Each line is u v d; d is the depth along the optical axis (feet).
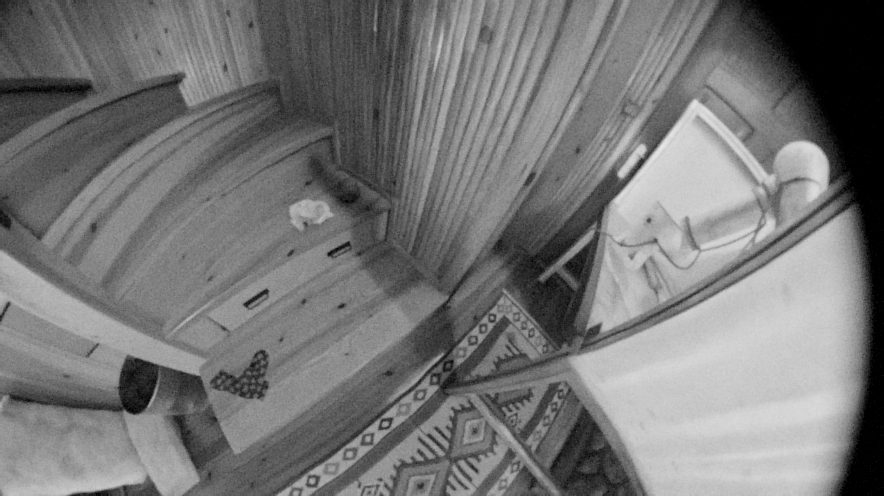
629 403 0.549
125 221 1.040
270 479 2.279
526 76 0.578
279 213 2.391
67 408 1.005
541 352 3.204
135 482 1.625
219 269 1.985
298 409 2.097
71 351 1.064
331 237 2.342
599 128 1.358
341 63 1.383
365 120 1.866
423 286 2.837
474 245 1.889
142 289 1.291
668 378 0.342
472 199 1.620
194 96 1.868
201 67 1.478
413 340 3.279
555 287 3.927
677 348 0.289
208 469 2.210
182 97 1.713
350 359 2.368
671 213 1.008
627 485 1.081
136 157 0.889
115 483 1.234
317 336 2.476
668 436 0.326
